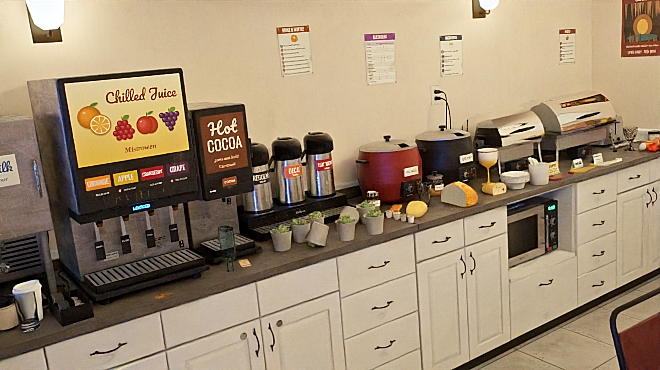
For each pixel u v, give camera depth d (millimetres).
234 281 2274
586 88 4547
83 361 2024
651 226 4010
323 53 3203
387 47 3435
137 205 2155
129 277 2150
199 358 2269
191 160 2217
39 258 2340
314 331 2551
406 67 3535
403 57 3513
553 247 3589
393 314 2794
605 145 4223
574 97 3880
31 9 2313
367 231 2694
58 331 1943
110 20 2582
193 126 2346
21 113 2433
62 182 2168
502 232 3161
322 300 2554
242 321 2349
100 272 2246
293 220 2660
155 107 2119
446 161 3303
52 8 2317
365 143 3432
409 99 3577
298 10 3087
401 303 2814
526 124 3556
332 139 2976
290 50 3086
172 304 2146
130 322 2099
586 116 3795
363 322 2697
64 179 2128
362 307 2683
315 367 2577
